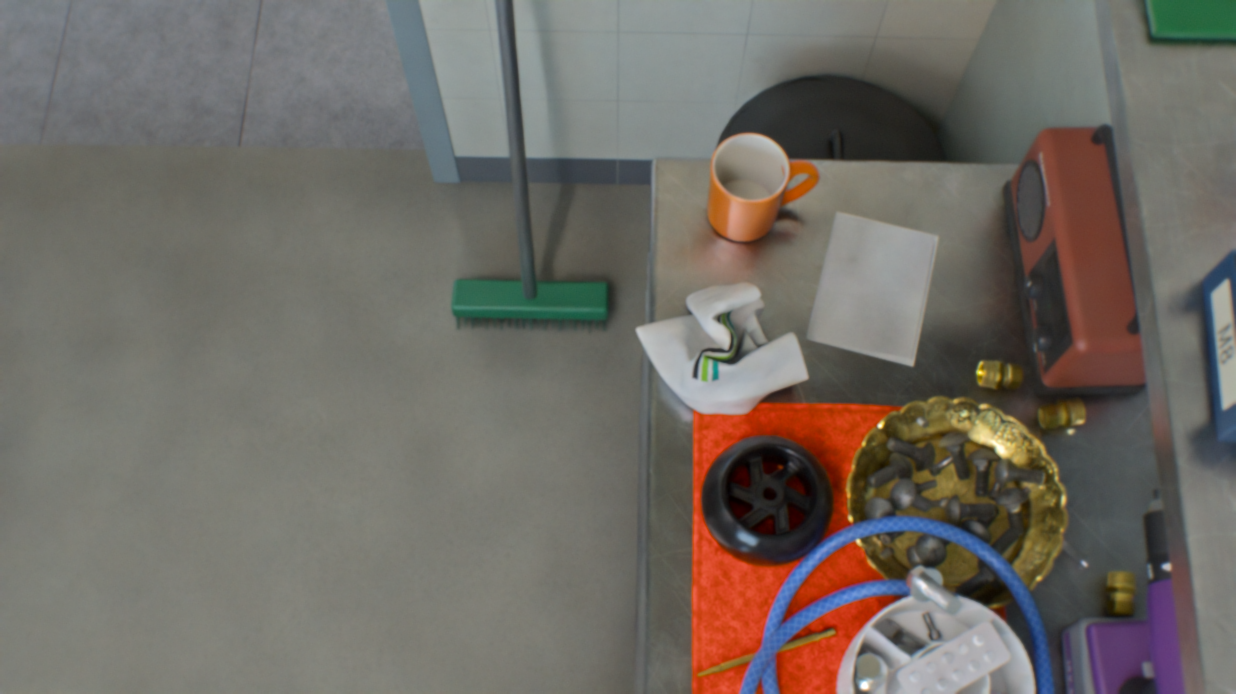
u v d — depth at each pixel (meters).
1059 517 1.214
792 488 1.209
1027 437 1.243
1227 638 0.699
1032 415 1.291
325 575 2.192
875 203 1.379
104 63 2.571
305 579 2.189
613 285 2.383
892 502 1.219
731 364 1.304
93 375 2.328
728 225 1.333
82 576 2.194
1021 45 1.763
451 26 1.990
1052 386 1.270
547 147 2.333
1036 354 1.294
